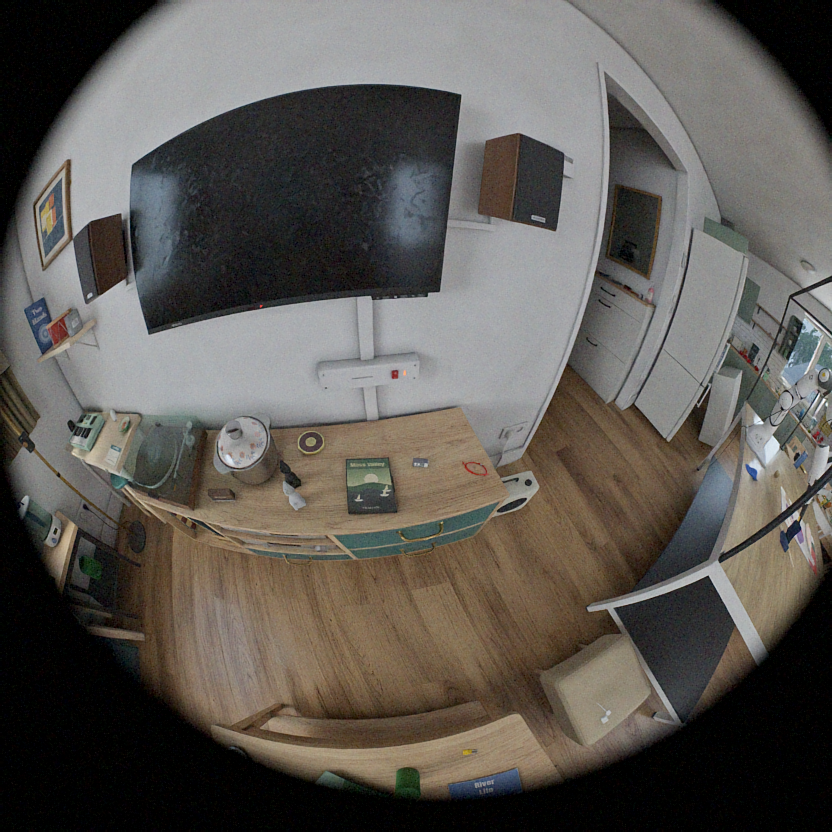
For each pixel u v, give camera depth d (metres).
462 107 0.422
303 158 0.355
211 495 0.420
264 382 0.684
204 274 0.388
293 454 0.699
